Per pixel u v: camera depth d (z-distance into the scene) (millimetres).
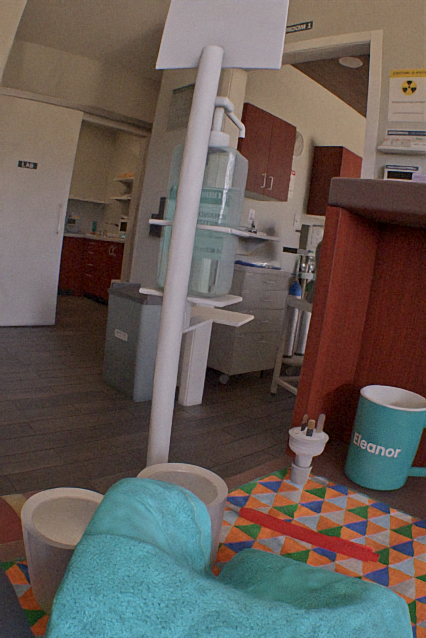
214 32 488
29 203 3724
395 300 494
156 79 4385
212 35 489
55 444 1868
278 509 367
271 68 475
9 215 3607
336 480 434
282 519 351
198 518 239
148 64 3935
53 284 4098
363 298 507
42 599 195
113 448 1953
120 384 2676
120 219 6250
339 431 539
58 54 3526
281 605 161
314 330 460
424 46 1529
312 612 159
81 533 202
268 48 472
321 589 201
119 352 2674
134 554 167
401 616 185
